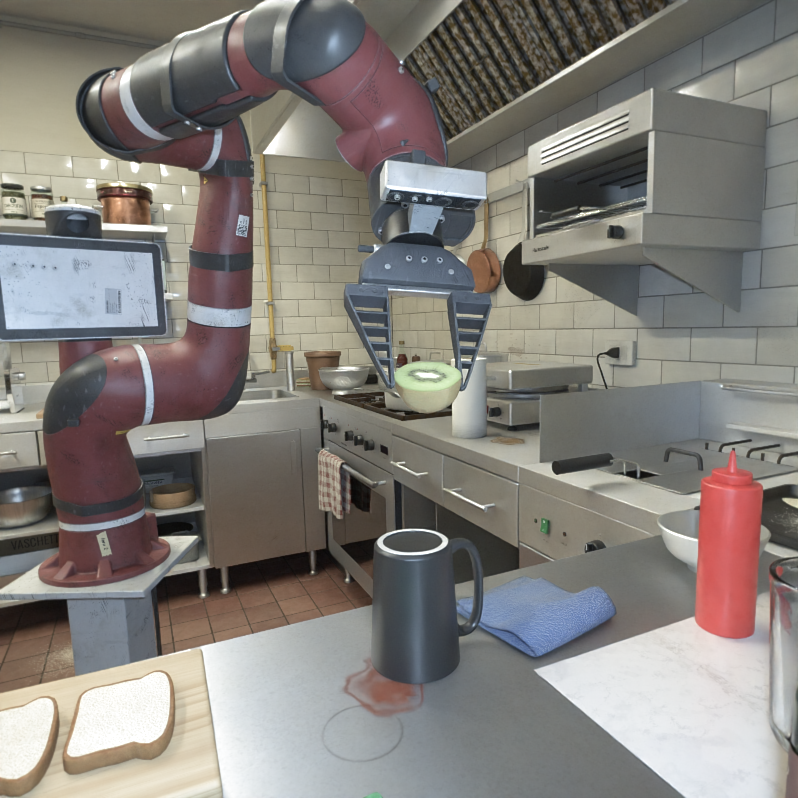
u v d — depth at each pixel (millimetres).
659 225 1329
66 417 877
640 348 1870
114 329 974
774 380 1486
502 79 2050
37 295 901
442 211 563
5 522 2362
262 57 526
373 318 519
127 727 438
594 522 1116
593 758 434
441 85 2292
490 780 415
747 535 569
